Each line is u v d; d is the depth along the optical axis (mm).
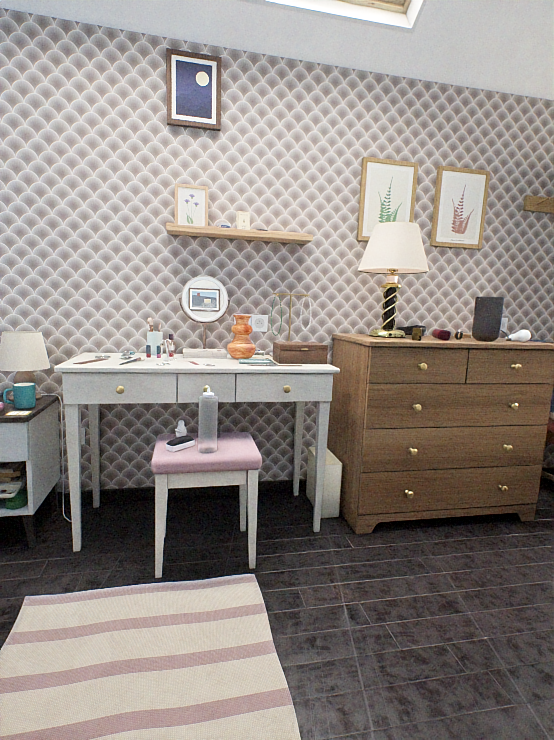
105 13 1748
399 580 1578
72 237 1885
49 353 1940
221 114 1932
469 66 2060
